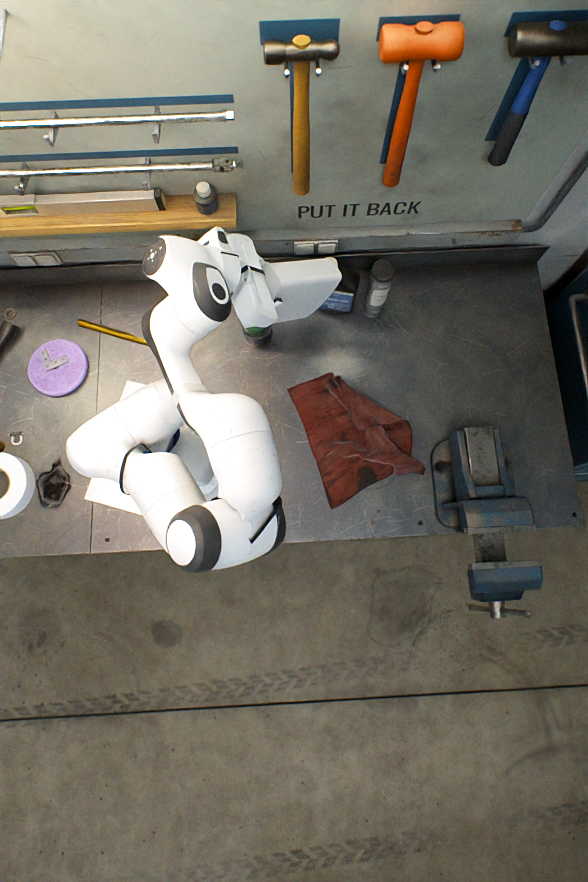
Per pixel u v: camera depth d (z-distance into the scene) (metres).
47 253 1.497
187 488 1.072
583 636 2.246
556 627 2.255
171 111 1.074
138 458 1.097
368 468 1.517
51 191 1.284
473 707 2.176
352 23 0.914
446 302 1.650
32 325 1.622
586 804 2.093
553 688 2.196
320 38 0.938
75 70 0.973
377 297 1.508
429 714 2.169
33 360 1.573
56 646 2.224
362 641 2.236
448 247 1.672
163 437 1.187
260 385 1.580
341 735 2.148
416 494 1.503
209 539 0.912
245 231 1.511
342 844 2.054
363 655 2.223
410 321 1.634
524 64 1.011
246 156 1.205
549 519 1.488
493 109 1.112
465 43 0.962
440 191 1.360
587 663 2.220
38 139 1.126
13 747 2.130
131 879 2.022
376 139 1.176
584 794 2.101
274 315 1.210
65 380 1.558
